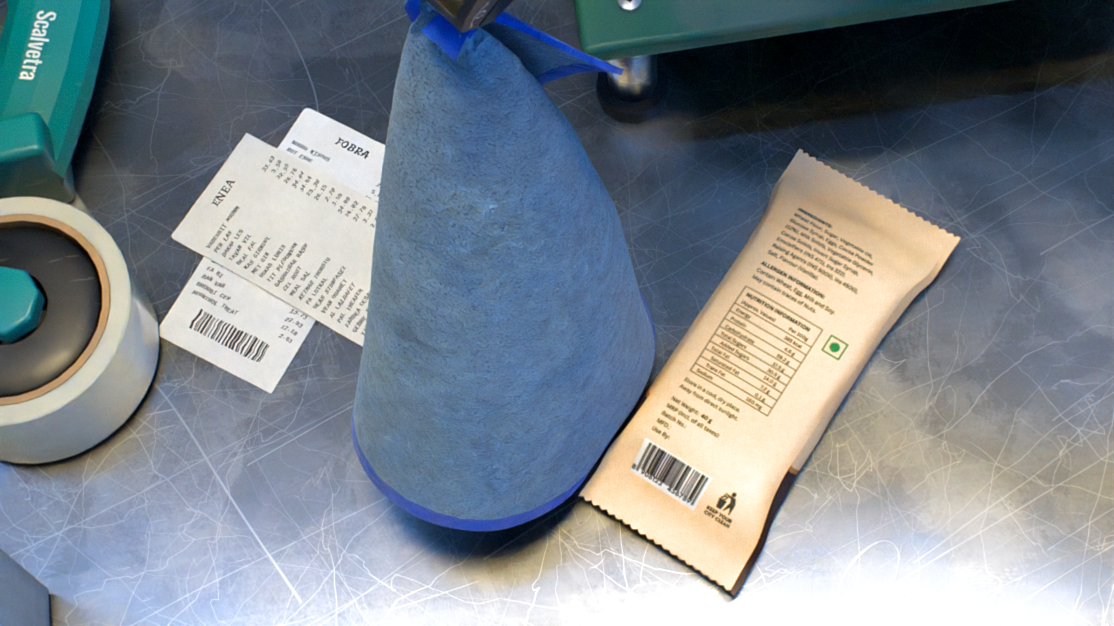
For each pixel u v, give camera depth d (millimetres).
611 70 526
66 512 785
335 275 818
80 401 753
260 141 846
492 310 613
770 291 777
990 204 814
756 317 773
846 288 776
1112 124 825
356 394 710
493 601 761
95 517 784
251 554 774
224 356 807
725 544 751
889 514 765
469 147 545
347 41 864
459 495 699
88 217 778
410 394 659
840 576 756
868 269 780
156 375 807
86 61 828
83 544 780
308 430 793
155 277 824
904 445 776
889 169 823
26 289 757
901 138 829
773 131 834
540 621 756
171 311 817
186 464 790
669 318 803
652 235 818
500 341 628
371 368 674
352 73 857
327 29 867
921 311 797
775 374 763
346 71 858
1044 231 808
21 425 748
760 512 748
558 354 652
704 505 752
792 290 776
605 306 661
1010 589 750
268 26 869
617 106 832
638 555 764
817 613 751
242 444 792
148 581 772
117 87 862
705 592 757
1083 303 795
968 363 787
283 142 845
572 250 613
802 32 852
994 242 807
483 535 771
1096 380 781
